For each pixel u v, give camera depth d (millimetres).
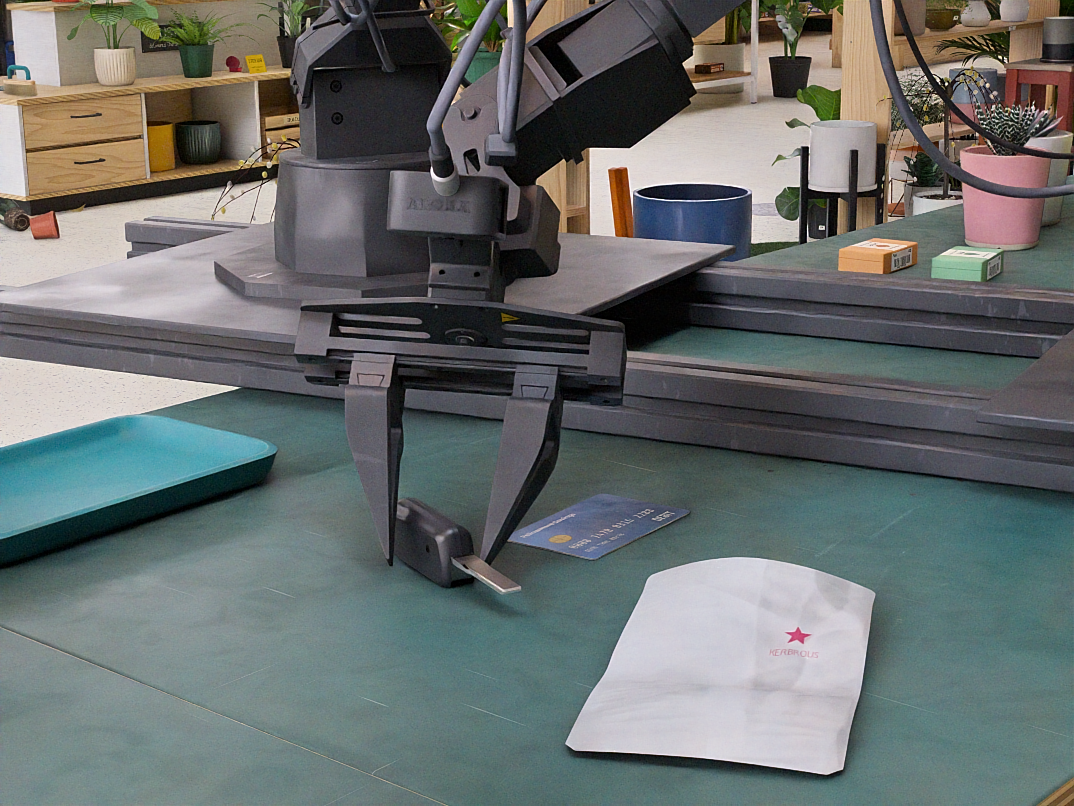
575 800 655
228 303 1233
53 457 1039
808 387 1028
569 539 915
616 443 1076
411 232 819
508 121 883
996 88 7006
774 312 1330
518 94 874
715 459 1043
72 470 1023
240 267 1303
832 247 1652
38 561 899
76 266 6506
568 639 795
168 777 676
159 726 718
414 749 695
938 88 976
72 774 680
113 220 7422
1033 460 978
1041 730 704
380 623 816
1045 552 891
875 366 1240
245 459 993
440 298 869
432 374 901
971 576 861
